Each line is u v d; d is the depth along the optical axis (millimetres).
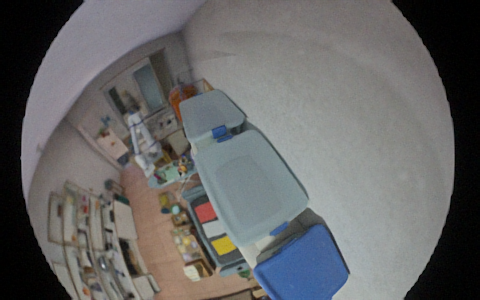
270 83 322
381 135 90
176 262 1460
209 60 677
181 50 1399
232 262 1273
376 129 97
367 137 122
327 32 81
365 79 79
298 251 258
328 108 190
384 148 88
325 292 127
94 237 595
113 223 1100
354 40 50
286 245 272
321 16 61
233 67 461
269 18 149
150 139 1454
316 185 317
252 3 132
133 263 1015
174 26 626
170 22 436
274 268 236
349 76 106
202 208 1618
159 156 1782
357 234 159
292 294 162
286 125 355
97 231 735
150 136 1441
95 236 634
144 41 691
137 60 1047
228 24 279
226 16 248
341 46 80
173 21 440
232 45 361
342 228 222
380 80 53
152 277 1067
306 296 142
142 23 207
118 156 2846
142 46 898
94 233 649
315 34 104
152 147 1532
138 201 2099
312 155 298
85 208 640
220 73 625
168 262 1429
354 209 179
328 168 252
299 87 235
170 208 1920
